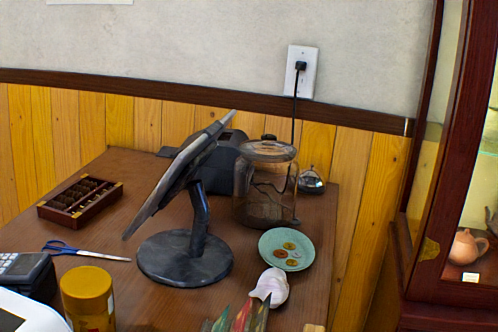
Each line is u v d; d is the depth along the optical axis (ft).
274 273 2.310
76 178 3.513
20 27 4.082
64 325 1.485
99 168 3.732
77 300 1.716
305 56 3.508
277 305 2.239
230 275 2.546
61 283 1.775
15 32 4.115
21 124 4.445
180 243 2.709
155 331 2.065
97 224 2.908
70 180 3.469
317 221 3.219
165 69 3.918
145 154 4.104
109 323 1.844
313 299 2.399
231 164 3.338
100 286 1.800
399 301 2.843
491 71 2.207
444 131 2.532
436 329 2.686
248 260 2.701
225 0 3.586
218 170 3.370
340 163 3.832
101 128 4.233
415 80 3.471
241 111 3.865
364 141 3.716
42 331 1.396
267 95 3.758
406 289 2.875
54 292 2.200
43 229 2.767
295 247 2.842
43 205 2.870
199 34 3.739
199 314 2.215
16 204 4.863
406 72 3.466
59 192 3.066
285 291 2.249
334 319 4.425
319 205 3.456
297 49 3.502
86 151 4.365
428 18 3.265
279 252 2.773
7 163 4.681
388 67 3.488
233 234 2.964
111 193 3.162
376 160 3.750
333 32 3.491
